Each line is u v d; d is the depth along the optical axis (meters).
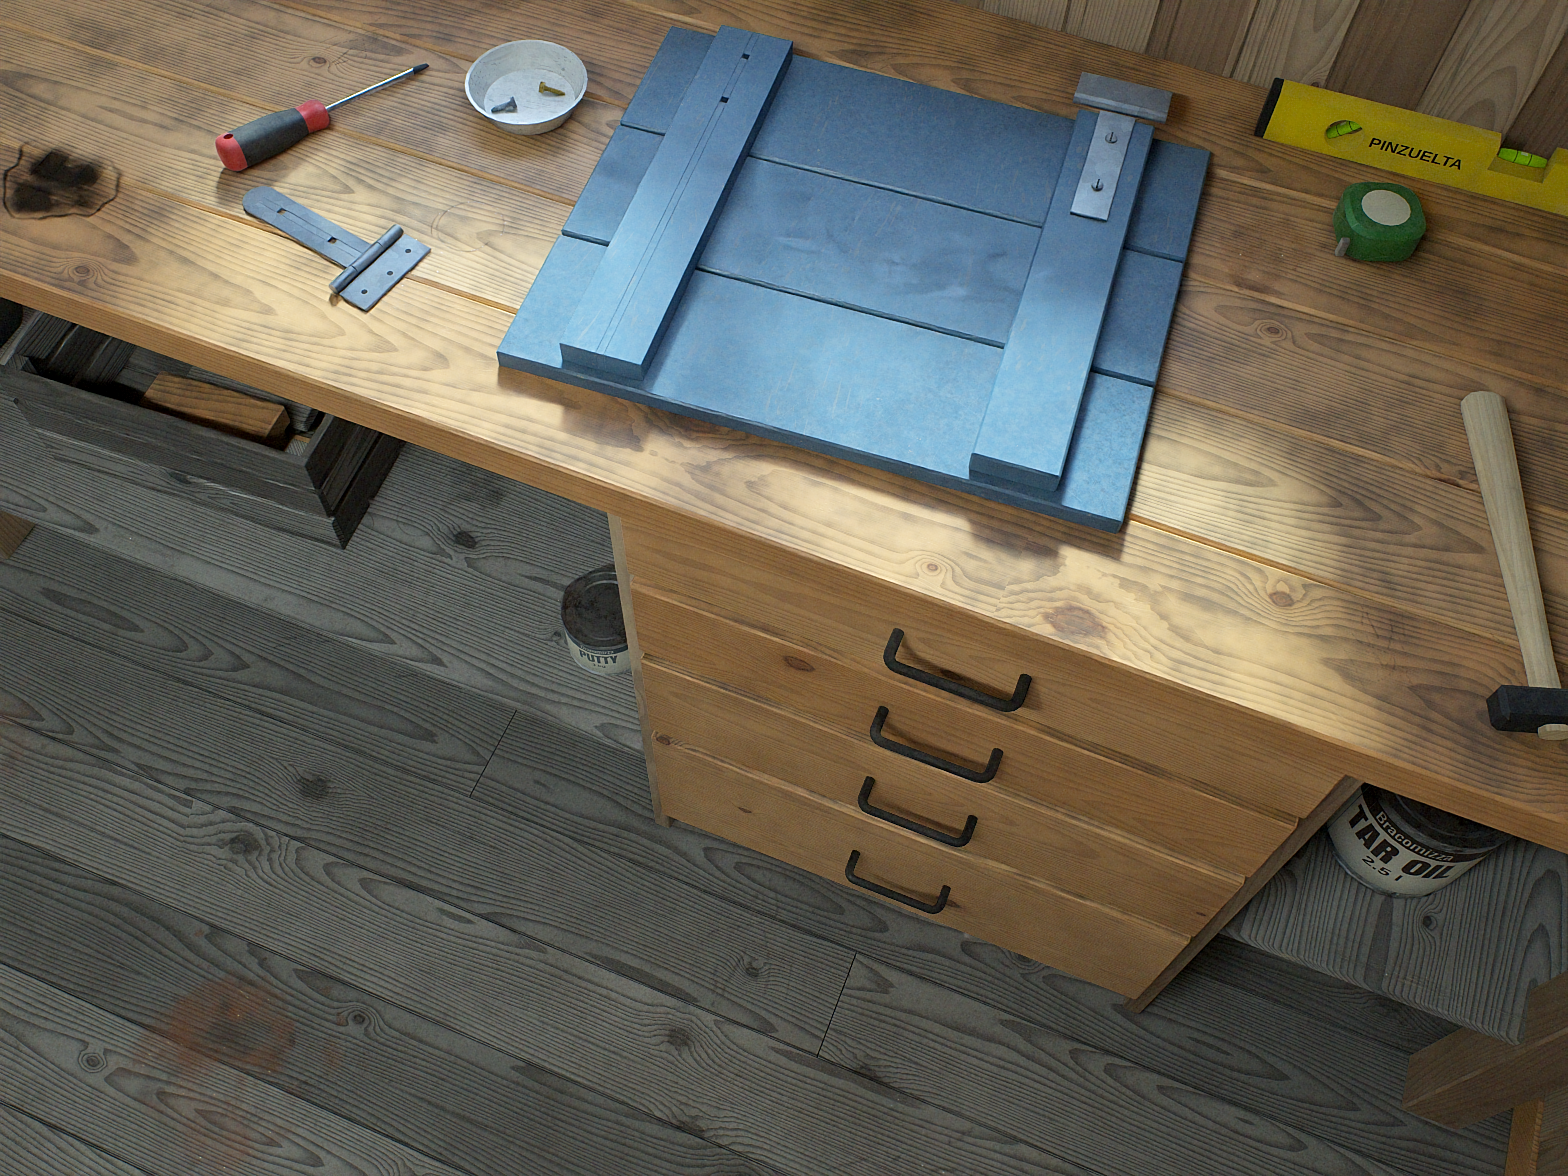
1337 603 1.094
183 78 1.361
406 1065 1.766
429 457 1.993
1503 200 1.306
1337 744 1.040
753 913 1.866
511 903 1.868
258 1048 1.773
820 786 1.544
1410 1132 1.744
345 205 1.283
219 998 1.803
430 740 1.980
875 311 1.208
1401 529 1.129
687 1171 1.710
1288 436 1.172
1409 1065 1.776
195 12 1.406
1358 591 1.102
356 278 1.236
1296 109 1.302
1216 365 1.207
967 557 1.110
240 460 1.790
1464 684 1.062
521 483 1.974
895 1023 1.799
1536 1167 1.662
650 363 1.174
